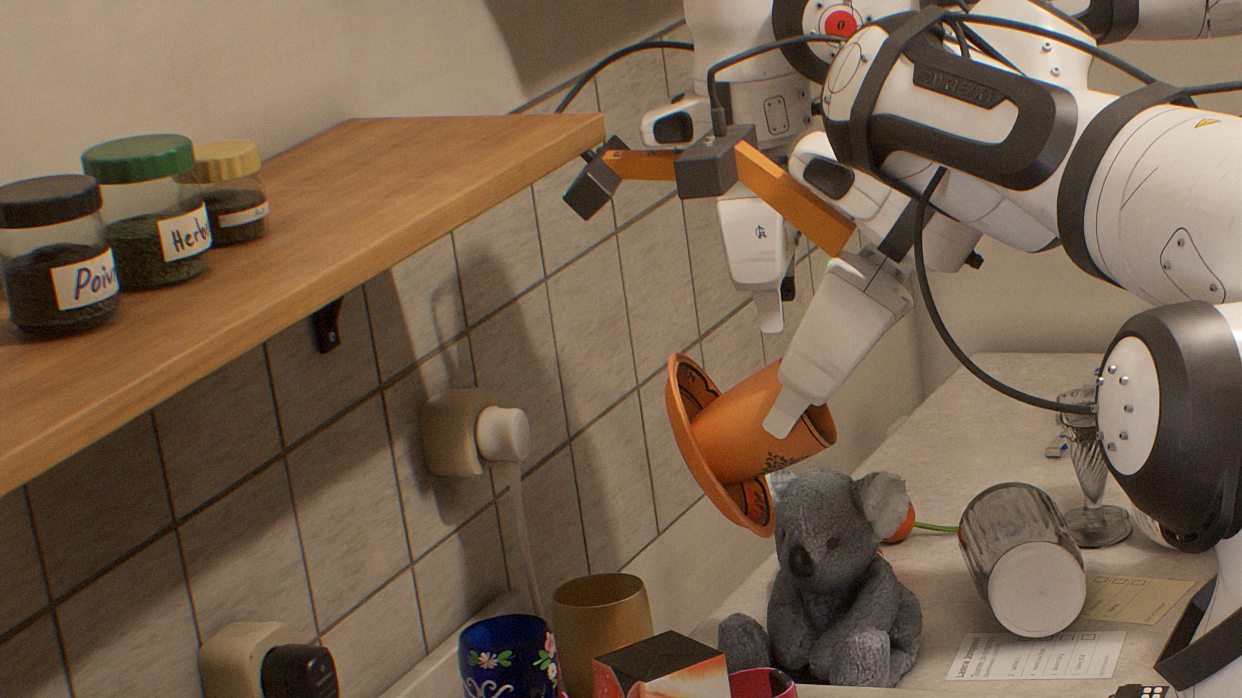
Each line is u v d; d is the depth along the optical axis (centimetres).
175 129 210.6
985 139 165.1
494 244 255.8
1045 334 352.0
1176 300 156.3
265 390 222.8
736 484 203.2
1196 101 335.2
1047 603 267.3
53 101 197.3
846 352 186.7
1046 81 181.7
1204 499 144.8
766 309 228.8
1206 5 217.7
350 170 214.8
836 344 186.6
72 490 200.9
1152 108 161.0
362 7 233.9
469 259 251.7
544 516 266.6
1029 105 162.8
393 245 196.4
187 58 211.6
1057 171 161.5
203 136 213.9
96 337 179.1
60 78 197.9
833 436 199.6
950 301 354.3
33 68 195.2
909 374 354.7
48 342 179.1
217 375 216.7
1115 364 146.6
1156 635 268.2
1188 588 277.7
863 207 189.7
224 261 193.4
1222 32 220.5
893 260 191.4
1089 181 160.0
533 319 263.1
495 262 256.1
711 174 187.8
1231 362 143.6
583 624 246.4
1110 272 161.8
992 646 269.2
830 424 200.7
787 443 196.2
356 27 233.1
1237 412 143.3
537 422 264.6
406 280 242.0
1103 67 337.1
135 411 169.8
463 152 216.8
